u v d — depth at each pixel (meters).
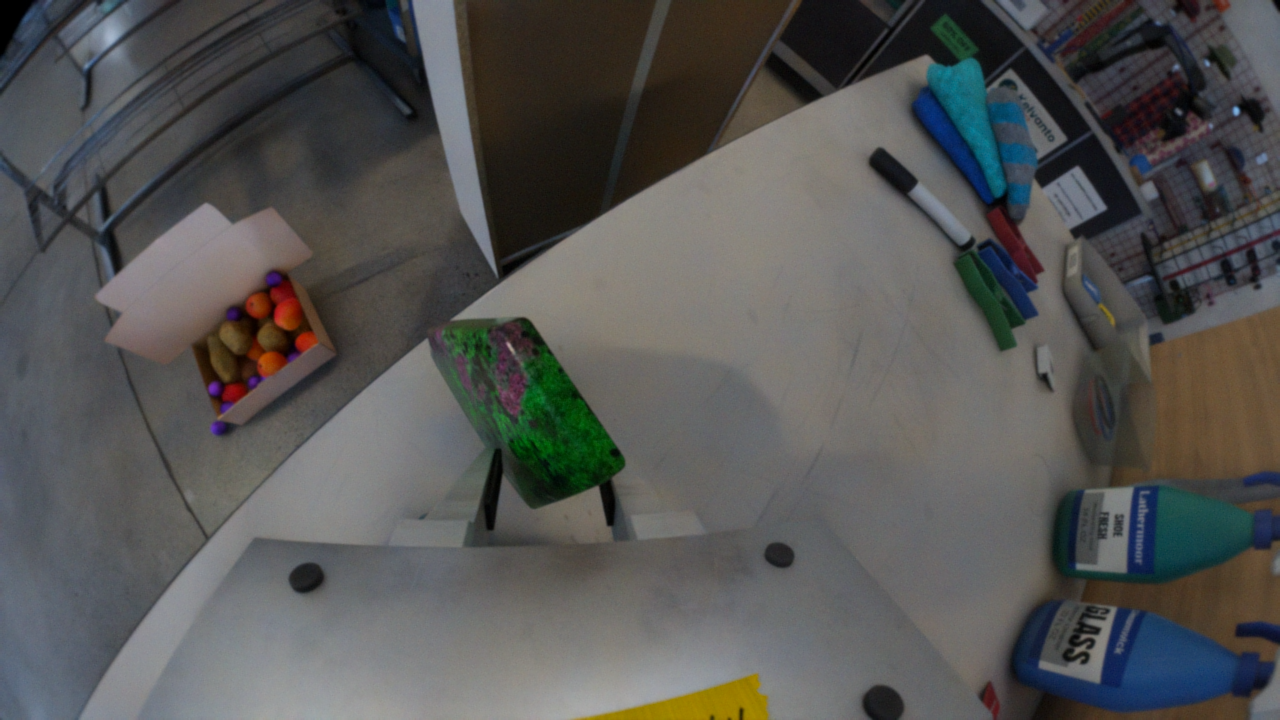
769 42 0.690
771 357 0.234
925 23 1.027
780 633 0.057
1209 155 1.060
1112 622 0.186
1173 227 1.552
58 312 0.585
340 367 0.903
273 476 0.149
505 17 0.398
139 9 0.758
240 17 0.970
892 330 0.269
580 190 0.910
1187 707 0.118
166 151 0.807
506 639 0.051
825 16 1.263
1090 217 1.034
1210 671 0.092
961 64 0.328
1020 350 0.323
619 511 0.107
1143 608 0.221
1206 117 0.465
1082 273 0.438
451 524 0.082
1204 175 1.110
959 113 0.322
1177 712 0.124
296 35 1.037
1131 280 1.138
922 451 0.253
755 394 0.225
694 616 0.059
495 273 1.056
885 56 1.233
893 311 0.274
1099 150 0.863
